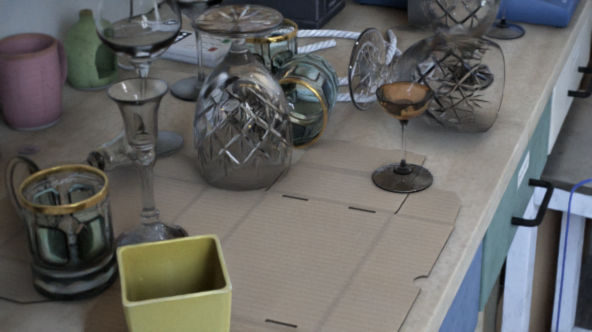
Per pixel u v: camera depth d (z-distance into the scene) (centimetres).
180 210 112.5
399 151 124.7
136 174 120.0
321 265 102.6
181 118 134.3
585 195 162.9
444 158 123.7
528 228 169.9
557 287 210.4
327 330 93.2
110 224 98.1
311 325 93.9
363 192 115.8
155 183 118.0
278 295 98.1
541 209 134.6
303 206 113.1
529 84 143.5
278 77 124.8
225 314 83.4
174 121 133.5
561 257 207.2
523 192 138.9
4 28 136.7
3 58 126.8
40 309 96.7
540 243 214.4
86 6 154.2
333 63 150.7
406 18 167.9
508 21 166.5
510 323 178.9
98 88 142.8
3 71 127.7
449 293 100.7
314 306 96.5
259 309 96.1
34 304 97.5
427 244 106.0
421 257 103.8
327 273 101.4
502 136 128.9
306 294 98.2
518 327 178.4
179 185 117.5
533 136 140.2
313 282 100.0
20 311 96.5
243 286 99.5
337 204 113.4
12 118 130.6
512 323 178.7
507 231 130.9
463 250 105.5
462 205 113.7
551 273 216.4
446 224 109.5
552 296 218.5
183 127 131.9
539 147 147.1
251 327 93.6
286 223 109.9
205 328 83.7
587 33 184.3
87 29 140.2
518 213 137.4
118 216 111.4
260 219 110.7
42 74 128.6
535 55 153.2
